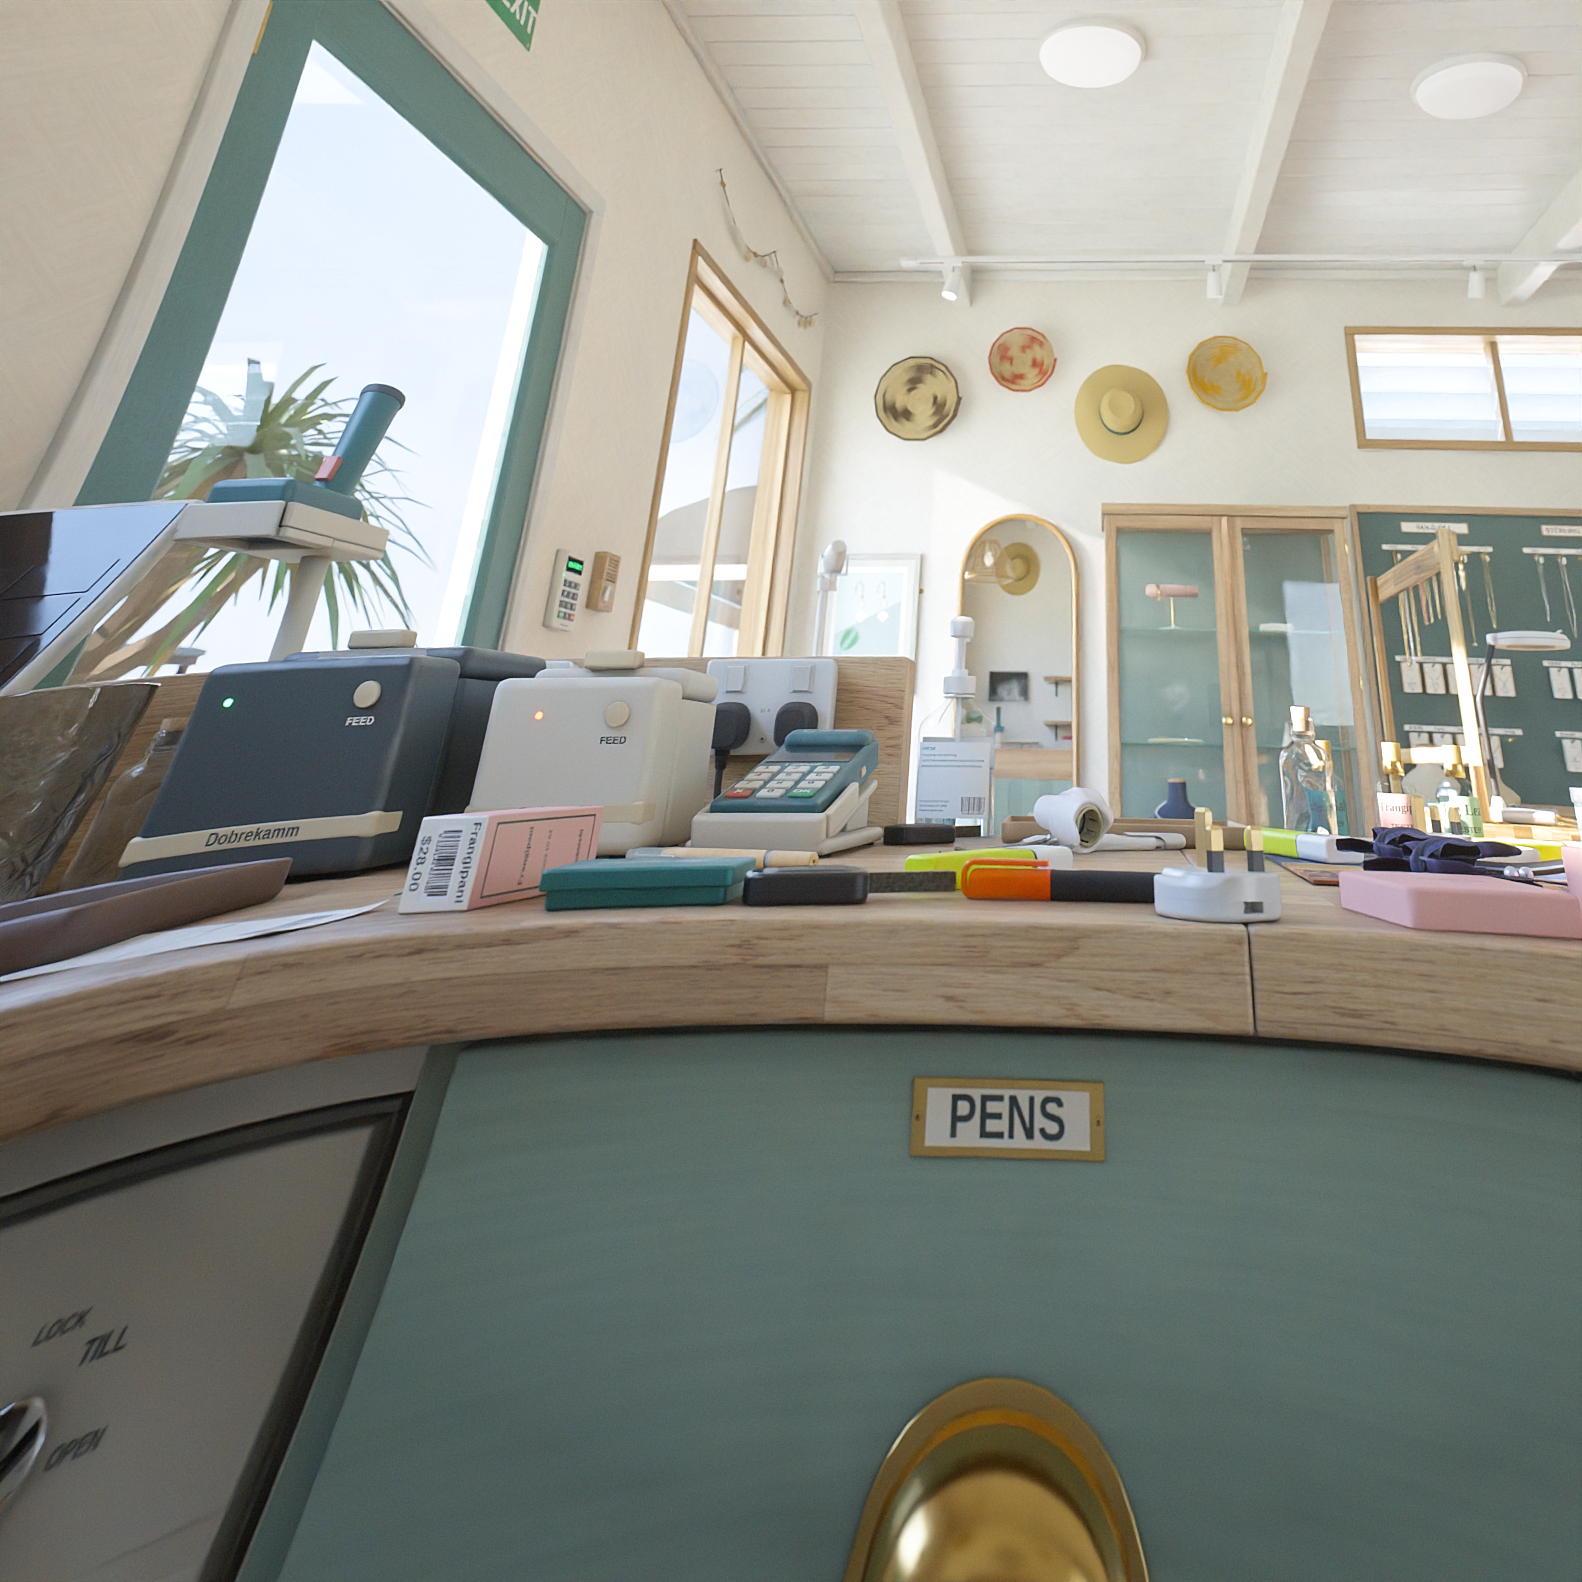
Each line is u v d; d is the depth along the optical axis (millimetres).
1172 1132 504
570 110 2830
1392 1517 472
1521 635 2566
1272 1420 478
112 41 1583
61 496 1507
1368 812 4109
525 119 2585
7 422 1463
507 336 2828
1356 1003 499
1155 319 5288
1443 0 3437
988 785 1064
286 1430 531
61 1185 562
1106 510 4549
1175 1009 500
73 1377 529
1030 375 5187
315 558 1121
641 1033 530
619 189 3104
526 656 996
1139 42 3604
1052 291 5369
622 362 3119
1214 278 4686
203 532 1024
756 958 515
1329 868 783
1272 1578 469
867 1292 493
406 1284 507
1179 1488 474
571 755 844
